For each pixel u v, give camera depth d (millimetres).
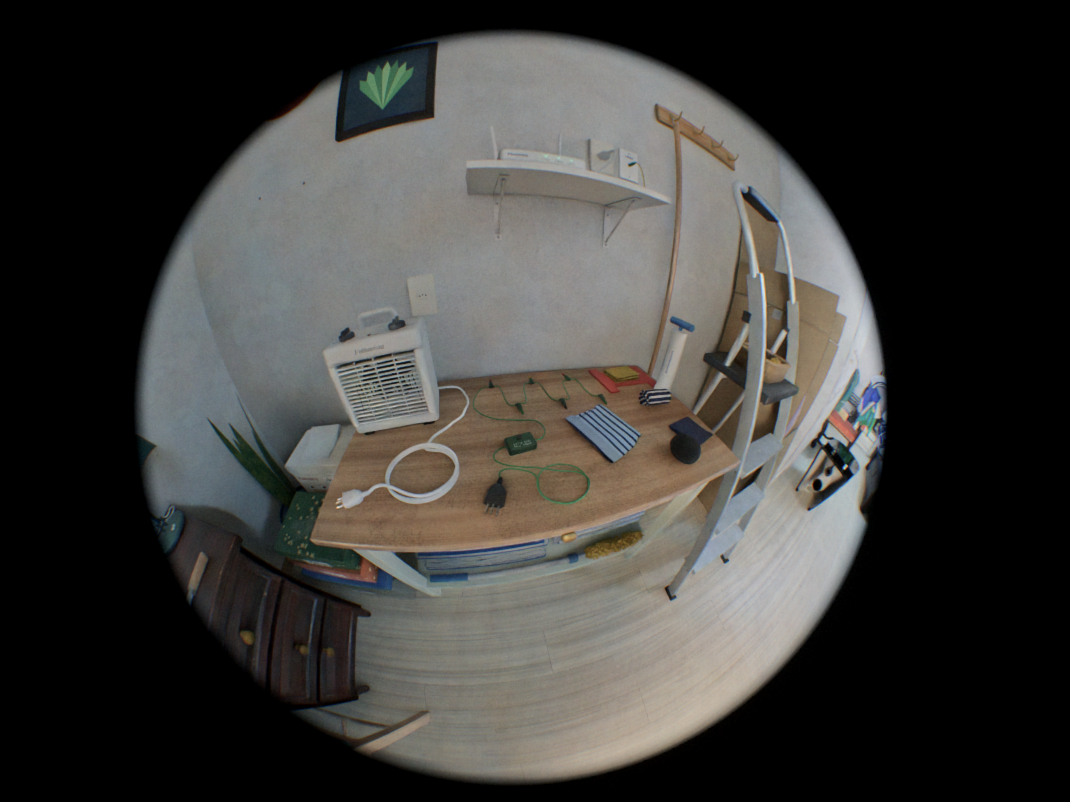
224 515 384
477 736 232
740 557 649
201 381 355
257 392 604
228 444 397
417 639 556
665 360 577
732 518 498
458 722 279
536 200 469
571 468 428
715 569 657
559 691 393
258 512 586
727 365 474
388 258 500
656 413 560
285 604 256
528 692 399
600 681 402
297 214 328
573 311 686
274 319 485
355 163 299
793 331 373
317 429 663
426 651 520
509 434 513
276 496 608
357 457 449
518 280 606
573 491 384
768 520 740
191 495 245
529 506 364
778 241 478
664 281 646
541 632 606
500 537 318
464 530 327
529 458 453
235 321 420
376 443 489
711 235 526
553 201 473
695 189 416
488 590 760
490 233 514
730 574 603
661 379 607
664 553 806
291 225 340
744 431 412
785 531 626
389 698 313
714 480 905
